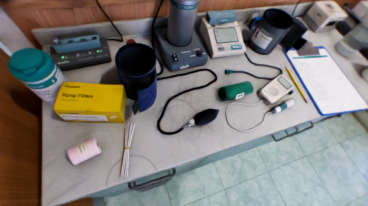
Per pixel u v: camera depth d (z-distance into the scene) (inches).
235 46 25.94
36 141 23.14
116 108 17.43
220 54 25.69
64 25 22.49
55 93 18.16
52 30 21.76
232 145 20.38
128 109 20.71
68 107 16.79
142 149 18.80
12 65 14.79
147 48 18.76
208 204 47.44
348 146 61.75
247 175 52.43
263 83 25.36
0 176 15.87
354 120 67.50
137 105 18.17
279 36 24.84
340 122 66.18
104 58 22.44
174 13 20.36
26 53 15.51
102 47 23.18
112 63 23.44
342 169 57.39
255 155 55.66
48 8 20.13
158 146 19.18
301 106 24.35
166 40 24.54
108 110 17.21
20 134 20.41
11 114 20.02
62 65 21.10
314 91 25.73
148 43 25.96
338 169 57.20
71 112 16.96
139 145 18.95
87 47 22.46
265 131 21.78
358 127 66.19
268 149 57.20
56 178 16.47
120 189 30.75
